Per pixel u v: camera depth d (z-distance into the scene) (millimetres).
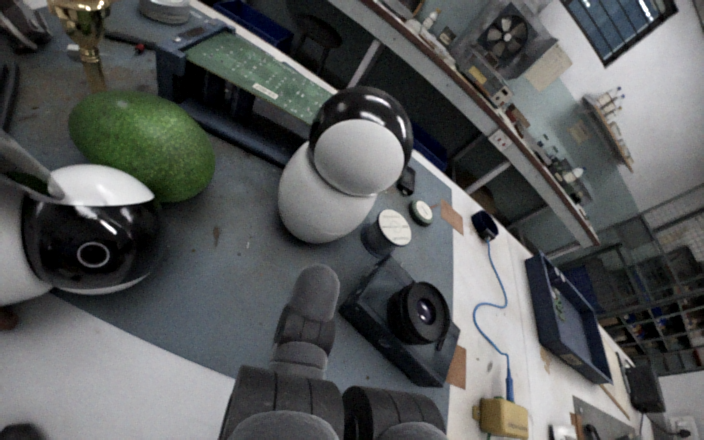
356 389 60
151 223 109
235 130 213
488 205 2052
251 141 218
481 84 1246
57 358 102
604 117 1487
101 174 93
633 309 1980
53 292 110
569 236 2563
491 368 284
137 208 102
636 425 578
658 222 2022
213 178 194
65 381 100
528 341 363
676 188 1704
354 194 156
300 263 205
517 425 223
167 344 133
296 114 199
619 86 1297
